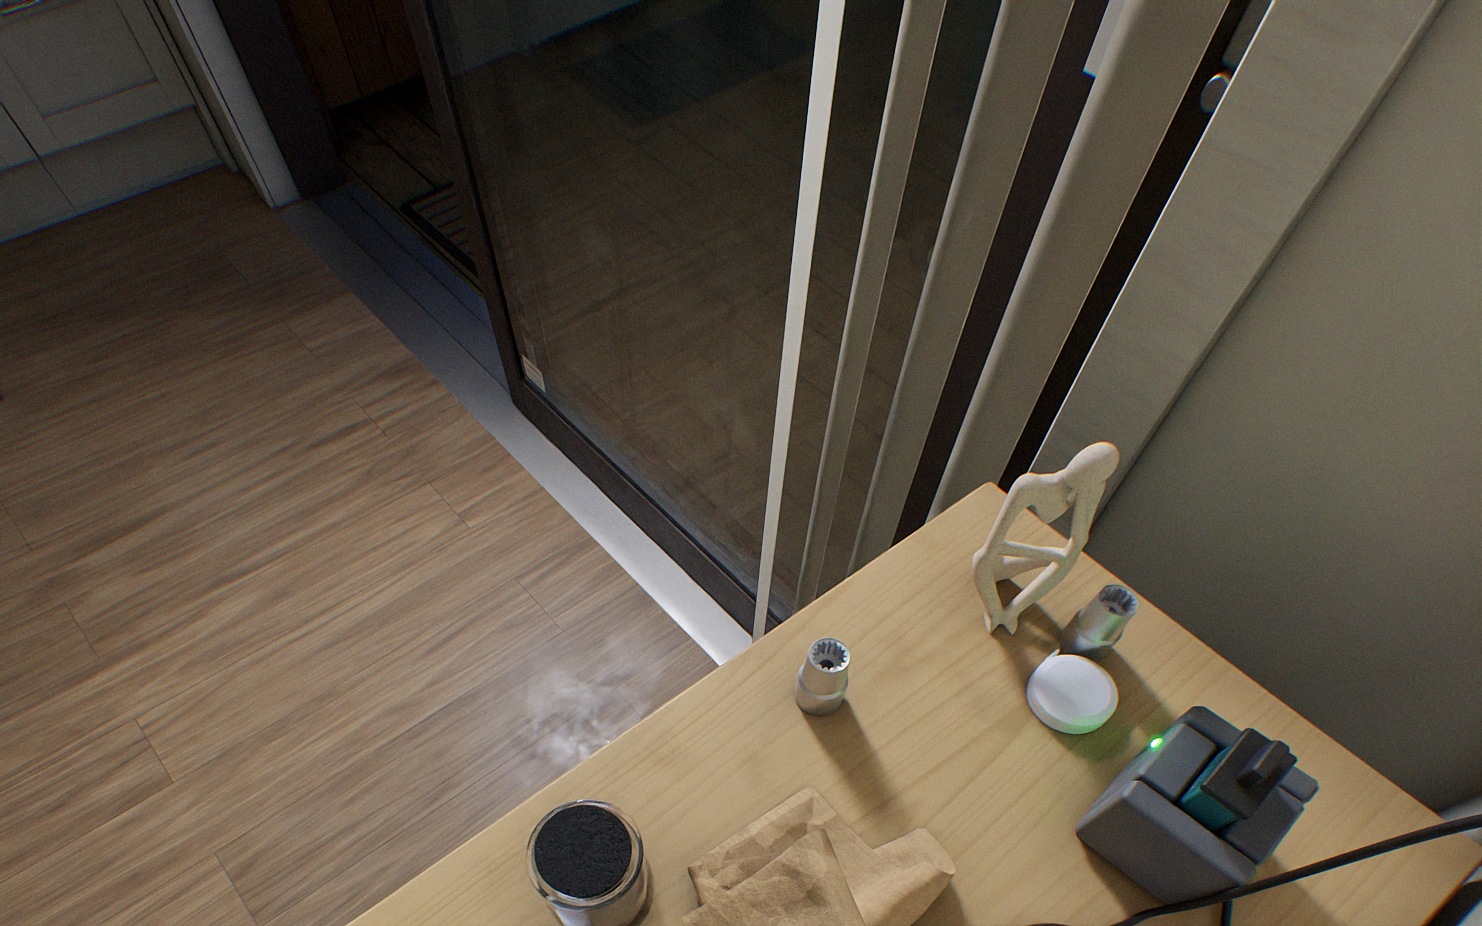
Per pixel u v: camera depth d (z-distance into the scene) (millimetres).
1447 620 485
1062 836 421
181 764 1397
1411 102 373
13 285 1953
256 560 1594
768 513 960
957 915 403
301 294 1950
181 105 2004
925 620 482
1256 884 336
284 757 1403
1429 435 439
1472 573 461
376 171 2170
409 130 2254
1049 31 409
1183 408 531
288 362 1846
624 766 439
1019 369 546
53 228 2049
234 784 1380
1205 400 517
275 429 1753
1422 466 449
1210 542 572
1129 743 445
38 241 2026
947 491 694
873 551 805
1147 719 451
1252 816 340
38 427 1751
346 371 1833
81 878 1307
